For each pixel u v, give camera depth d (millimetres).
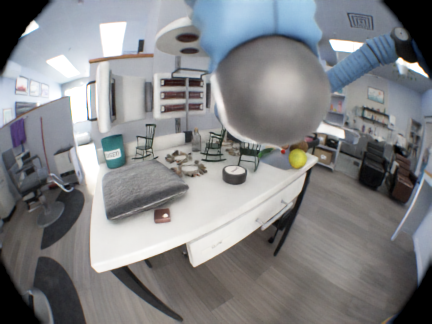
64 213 1048
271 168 481
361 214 1161
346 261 702
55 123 1276
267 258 923
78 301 336
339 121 2174
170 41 409
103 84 268
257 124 73
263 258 927
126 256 170
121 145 456
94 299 425
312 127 69
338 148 2105
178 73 665
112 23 1302
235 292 687
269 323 451
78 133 4274
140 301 550
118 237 198
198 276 799
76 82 3532
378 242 701
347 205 1374
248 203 313
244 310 561
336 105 2123
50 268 403
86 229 976
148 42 834
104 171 429
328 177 2123
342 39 1392
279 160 552
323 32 1511
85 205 1290
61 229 832
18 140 692
